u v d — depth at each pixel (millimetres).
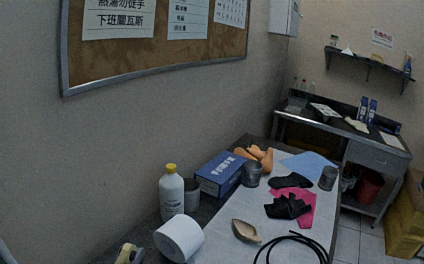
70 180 446
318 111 1666
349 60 1706
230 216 754
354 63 1688
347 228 1614
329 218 740
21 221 329
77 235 487
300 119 1626
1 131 269
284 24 1234
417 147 1518
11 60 252
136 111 587
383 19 1346
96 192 527
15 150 305
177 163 844
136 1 441
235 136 1310
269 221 736
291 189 876
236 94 1151
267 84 1620
